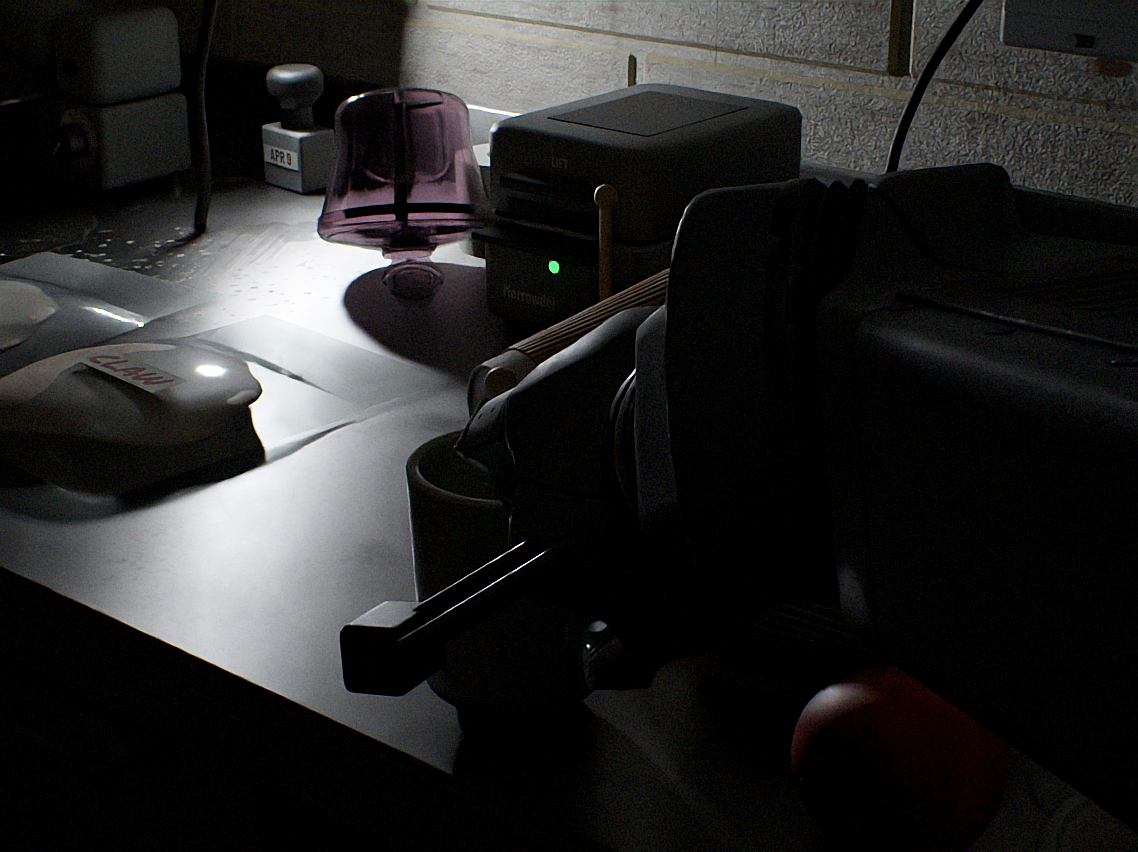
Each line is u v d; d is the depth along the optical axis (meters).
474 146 1.275
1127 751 0.222
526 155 1.075
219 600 0.799
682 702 0.721
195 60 1.298
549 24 1.358
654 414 0.415
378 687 0.479
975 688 0.262
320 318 1.139
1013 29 1.079
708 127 1.076
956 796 0.587
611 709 0.716
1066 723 0.236
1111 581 0.219
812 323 0.344
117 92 1.373
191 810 0.798
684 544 0.445
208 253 1.259
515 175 1.068
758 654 0.736
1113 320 0.249
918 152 1.197
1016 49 1.136
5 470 0.927
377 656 0.477
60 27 1.366
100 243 1.285
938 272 0.324
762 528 0.353
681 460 0.350
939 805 0.587
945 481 0.261
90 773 0.775
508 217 1.121
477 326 1.125
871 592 0.296
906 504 0.276
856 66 1.207
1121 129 1.109
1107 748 0.226
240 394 0.970
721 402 0.346
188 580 0.817
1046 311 0.262
